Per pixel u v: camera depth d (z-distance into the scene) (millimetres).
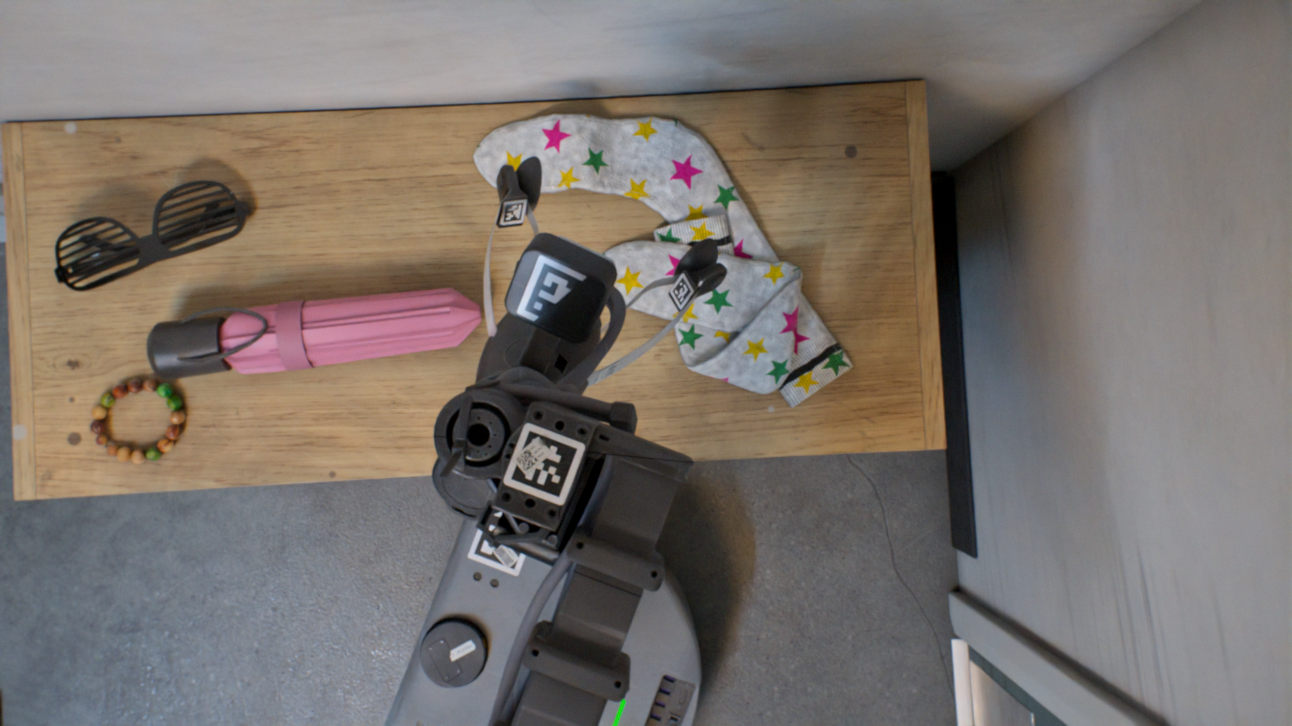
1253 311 787
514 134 993
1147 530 969
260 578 1566
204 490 1570
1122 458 1009
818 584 1564
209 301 997
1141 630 994
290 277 997
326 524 1568
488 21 786
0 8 729
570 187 977
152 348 947
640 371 994
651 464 593
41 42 797
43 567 1568
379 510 1568
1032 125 1188
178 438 993
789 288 952
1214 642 869
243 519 1569
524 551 656
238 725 1560
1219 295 830
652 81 961
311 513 1569
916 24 847
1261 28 764
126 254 988
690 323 983
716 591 1564
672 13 788
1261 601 800
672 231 985
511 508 582
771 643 1561
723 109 1001
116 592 1566
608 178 986
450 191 999
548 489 582
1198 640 894
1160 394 930
